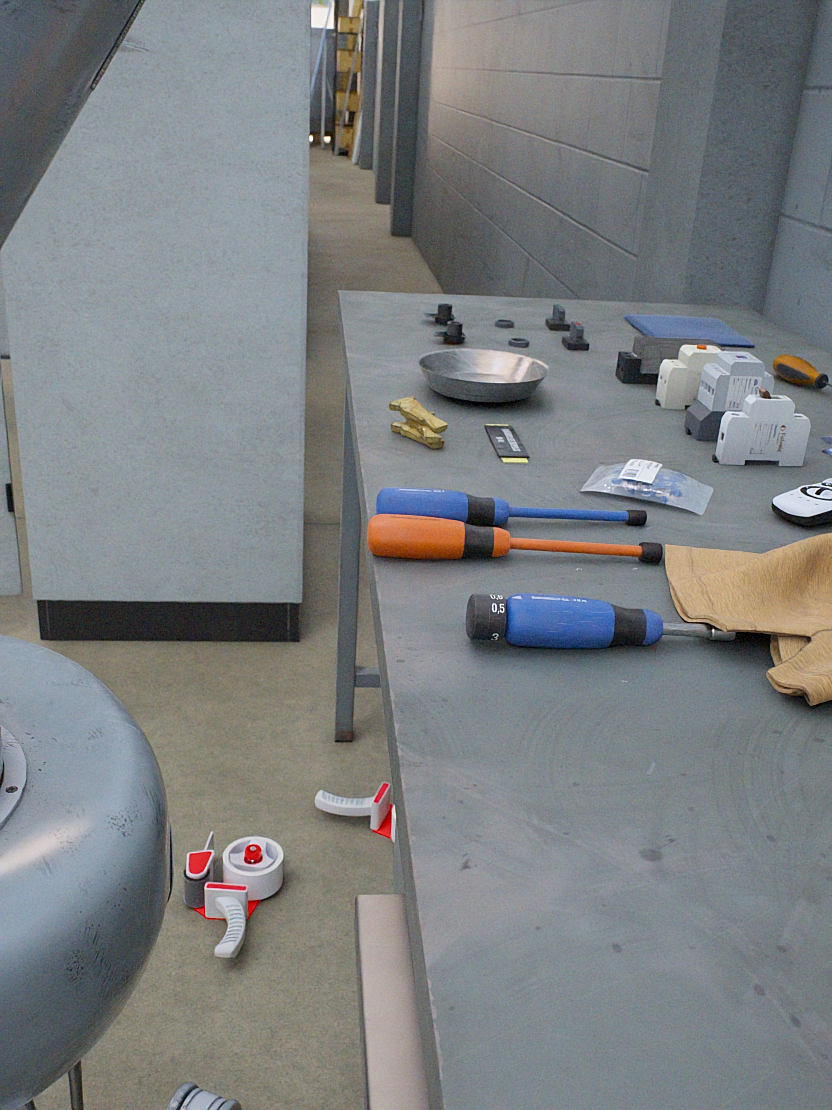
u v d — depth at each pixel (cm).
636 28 272.1
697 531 92.4
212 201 207.1
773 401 106.9
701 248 189.0
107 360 217.5
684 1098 40.7
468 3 560.4
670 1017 44.2
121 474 227.3
